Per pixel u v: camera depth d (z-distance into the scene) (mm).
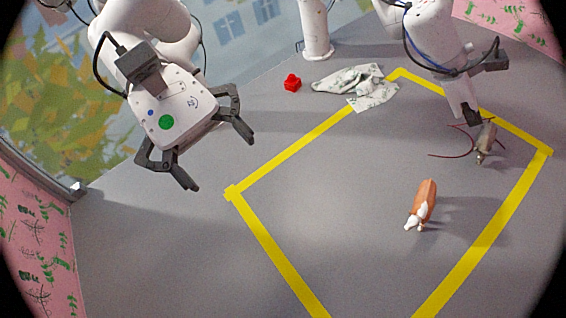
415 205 511
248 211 653
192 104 334
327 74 931
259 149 775
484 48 856
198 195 716
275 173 709
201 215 674
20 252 478
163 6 353
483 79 765
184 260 605
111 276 613
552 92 675
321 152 721
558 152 559
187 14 415
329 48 997
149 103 329
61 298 517
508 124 646
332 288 506
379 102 790
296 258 558
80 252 674
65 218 738
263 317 497
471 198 553
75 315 522
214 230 640
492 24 902
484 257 473
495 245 481
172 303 546
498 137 630
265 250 582
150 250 639
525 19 778
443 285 463
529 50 807
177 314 529
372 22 1099
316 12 859
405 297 467
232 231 628
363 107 791
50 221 659
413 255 510
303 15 885
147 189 769
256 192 683
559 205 485
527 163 567
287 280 533
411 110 747
